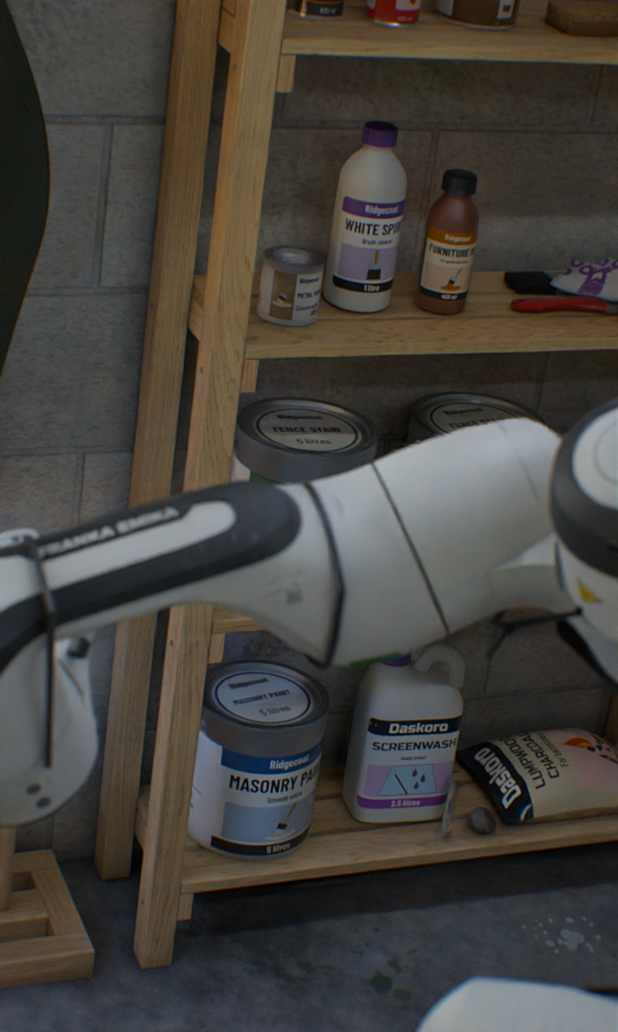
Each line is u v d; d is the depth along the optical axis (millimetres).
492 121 2766
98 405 2752
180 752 2734
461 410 2837
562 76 2772
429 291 2656
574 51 2466
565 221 2877
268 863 2904
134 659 2895
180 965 2901
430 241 2634
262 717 2847
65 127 2561
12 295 2632
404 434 2948
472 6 2481
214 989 2864
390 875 3152
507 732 3269
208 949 2941
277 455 2638
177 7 2528
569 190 2856
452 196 2613
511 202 2833
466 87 2729
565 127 2812
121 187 2623
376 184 2559
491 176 2803
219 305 2454
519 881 3180
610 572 1091
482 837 3025
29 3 2475
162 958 2886
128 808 3009
